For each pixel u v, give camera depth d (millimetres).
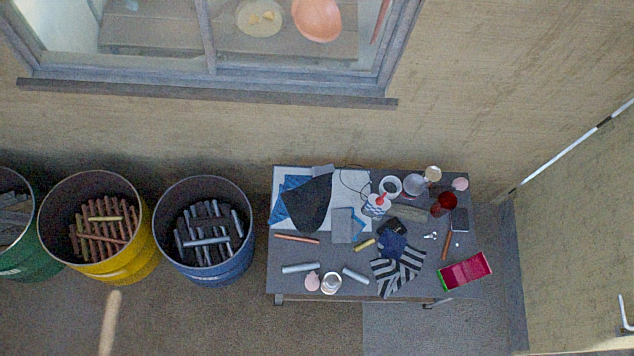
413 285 2142
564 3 1384
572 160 2228
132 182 2746
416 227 2243
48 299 2570
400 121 2045
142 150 2344
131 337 2536
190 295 2640
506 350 2679
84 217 2407
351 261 2157
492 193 2847
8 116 2043
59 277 2615
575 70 1688
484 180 2657
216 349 2551
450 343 2667
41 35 1836
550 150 2292
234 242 2426
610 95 1836
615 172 1931
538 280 2440
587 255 2067
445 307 2737
